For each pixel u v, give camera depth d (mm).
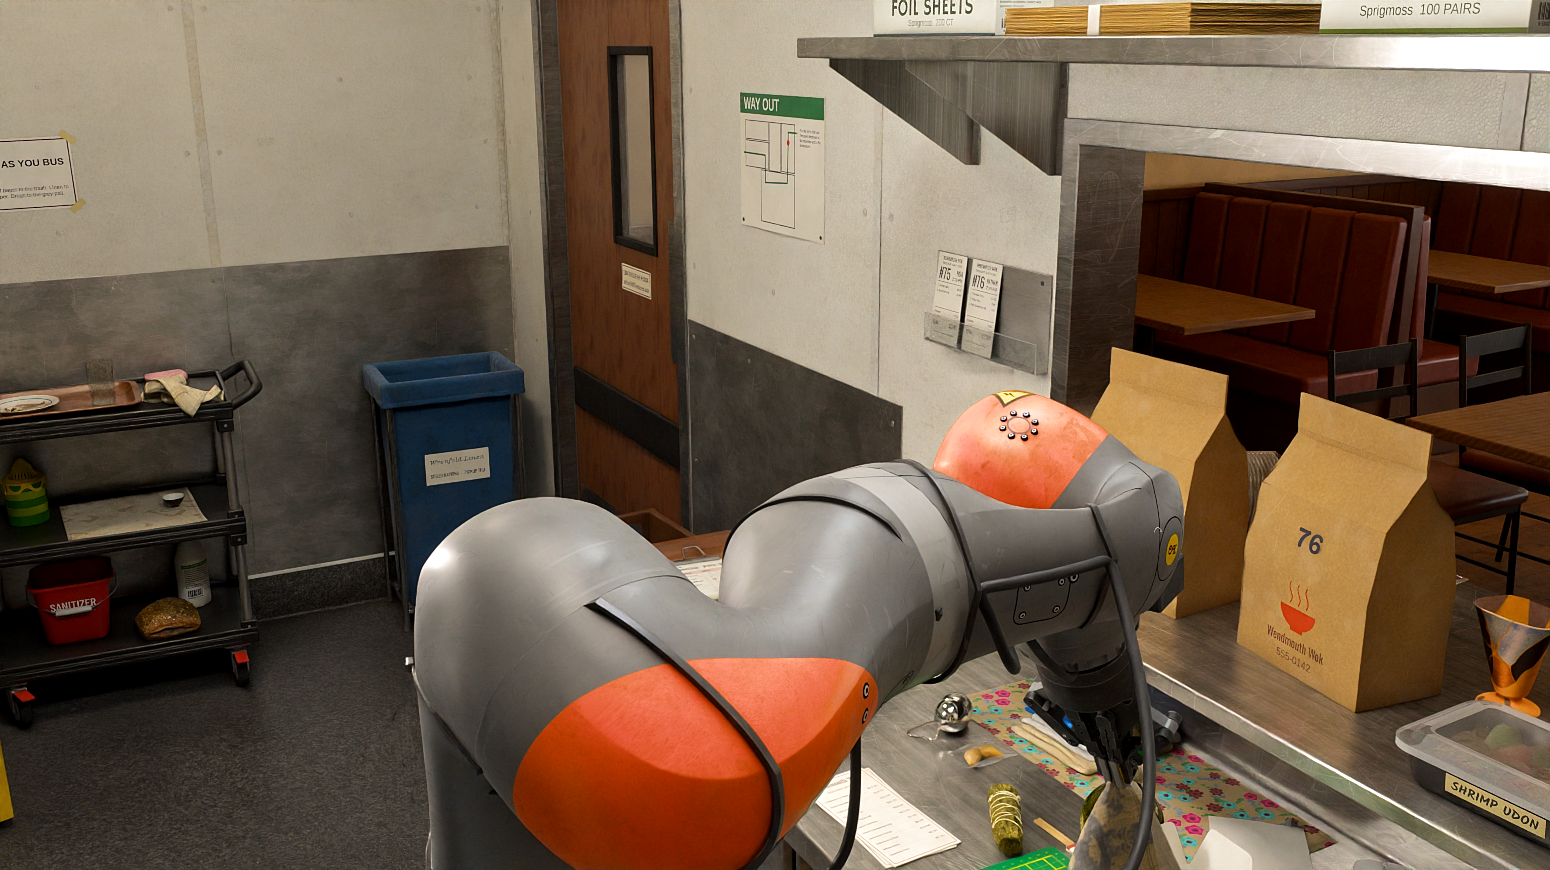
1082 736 1089
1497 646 1505
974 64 1942
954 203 2298
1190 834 1684
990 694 2047
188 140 4017
